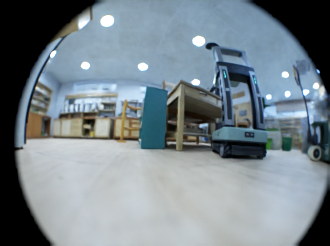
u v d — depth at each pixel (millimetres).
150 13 548
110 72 2440
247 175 295
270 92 2453
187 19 748
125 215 114
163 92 1082
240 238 61
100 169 287
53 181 91
